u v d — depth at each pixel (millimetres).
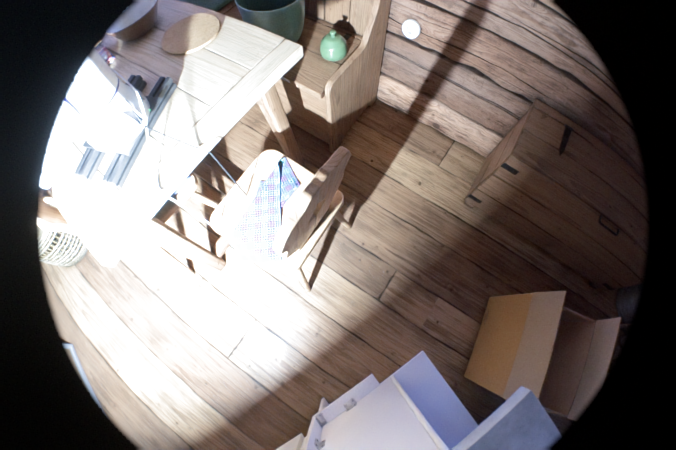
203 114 718
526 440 351
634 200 901
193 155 681
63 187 654
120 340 1224
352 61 1102
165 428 1101
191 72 770
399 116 1627
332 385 1181
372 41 1142
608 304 1272
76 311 1258
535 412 365
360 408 922
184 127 705
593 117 938
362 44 1118
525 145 965
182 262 1351
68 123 449
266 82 763
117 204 636
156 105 677
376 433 680
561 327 1107
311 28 1241
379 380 1188
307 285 1230
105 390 1137
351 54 1182
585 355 896
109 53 798
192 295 1301
